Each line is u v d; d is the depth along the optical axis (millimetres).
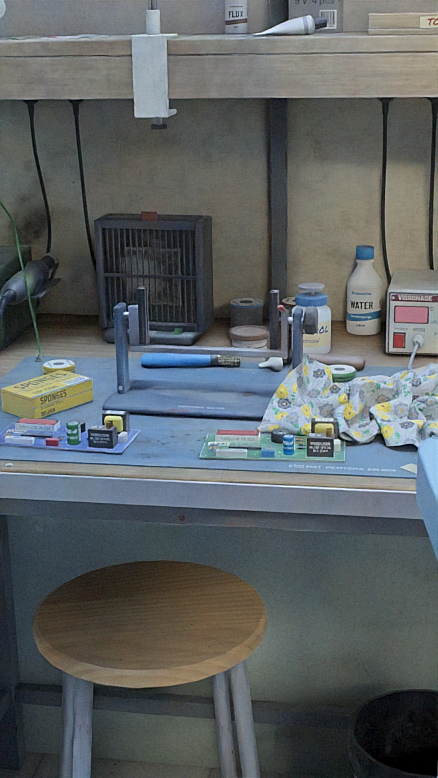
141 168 1855
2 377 1627
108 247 1759
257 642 1512
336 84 1507
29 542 2109
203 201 1855
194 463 1304
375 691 2086
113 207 1882
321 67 1504
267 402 1464
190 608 1574
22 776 2177
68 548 2099
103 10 1802
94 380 1600
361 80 1501
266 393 1498
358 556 2011
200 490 1271
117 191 1873
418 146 1775
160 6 1786
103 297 1779
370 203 1813
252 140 1813
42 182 1840
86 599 1603
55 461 1319
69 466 1308
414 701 1918
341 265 1850
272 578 2051
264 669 2109
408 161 1784
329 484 1248
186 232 1724
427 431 1323
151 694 2120
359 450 1333
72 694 1698
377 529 1295
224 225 1861
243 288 1887
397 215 1812
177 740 2186
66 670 1463
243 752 1527
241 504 1268
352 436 1340
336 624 2058
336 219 1829
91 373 1630
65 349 1754
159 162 1847
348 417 1377
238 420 1436
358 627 2053
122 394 1505
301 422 1372
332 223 1832
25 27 1829
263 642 2093
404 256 1829
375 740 1909
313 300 1675
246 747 1523
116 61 1544
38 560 2117
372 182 1803
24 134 1869
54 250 1920
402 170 1790
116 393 1509
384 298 1855
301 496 1254
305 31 1566
